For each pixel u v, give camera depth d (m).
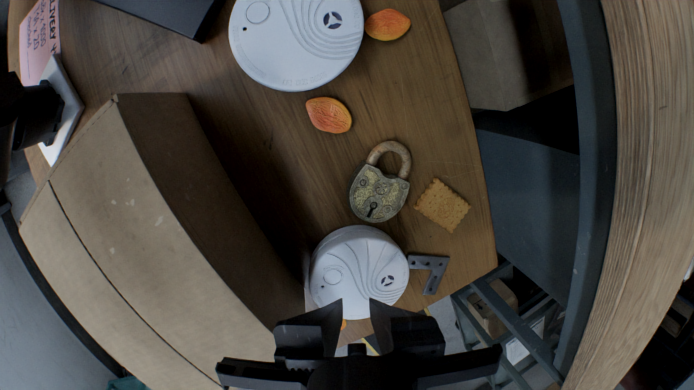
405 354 0.129
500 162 0.762
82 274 0.104
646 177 0.177
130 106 0.103
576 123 0.592
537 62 0.687
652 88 0.140
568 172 0.510
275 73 0.177
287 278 0.253
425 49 0.237
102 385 0.699
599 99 0.231
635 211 0.202
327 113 0.226
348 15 0.177
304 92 0.220
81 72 0.130
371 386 0.095
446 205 0.297
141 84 0.166
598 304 0.294
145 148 0.111
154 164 0.116
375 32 0.212
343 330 0.325
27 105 0.072
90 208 0.098
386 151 0.251
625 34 0.139
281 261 0.261
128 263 0.117
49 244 0.086
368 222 0.282
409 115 0.256
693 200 0.132
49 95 0.101
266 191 0.239
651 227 0.188
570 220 0.557
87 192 0.095
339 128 0.233
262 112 0.215
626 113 0.176
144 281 0.124
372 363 0.111
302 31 0.172
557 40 0.681
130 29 0.142
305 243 0.269
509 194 0.786
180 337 0.144
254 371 0.123
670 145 0.144
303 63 0.181
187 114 0.178
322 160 0.246
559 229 0.609
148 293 0.127
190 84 0.184
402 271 0.273
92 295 0.110
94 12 0.114
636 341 0.228
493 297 0.848
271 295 0.198
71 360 0.567
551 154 0.541
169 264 0.127
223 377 0.112
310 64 0.183
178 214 0.125
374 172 0.249
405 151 0.254
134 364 0.137
